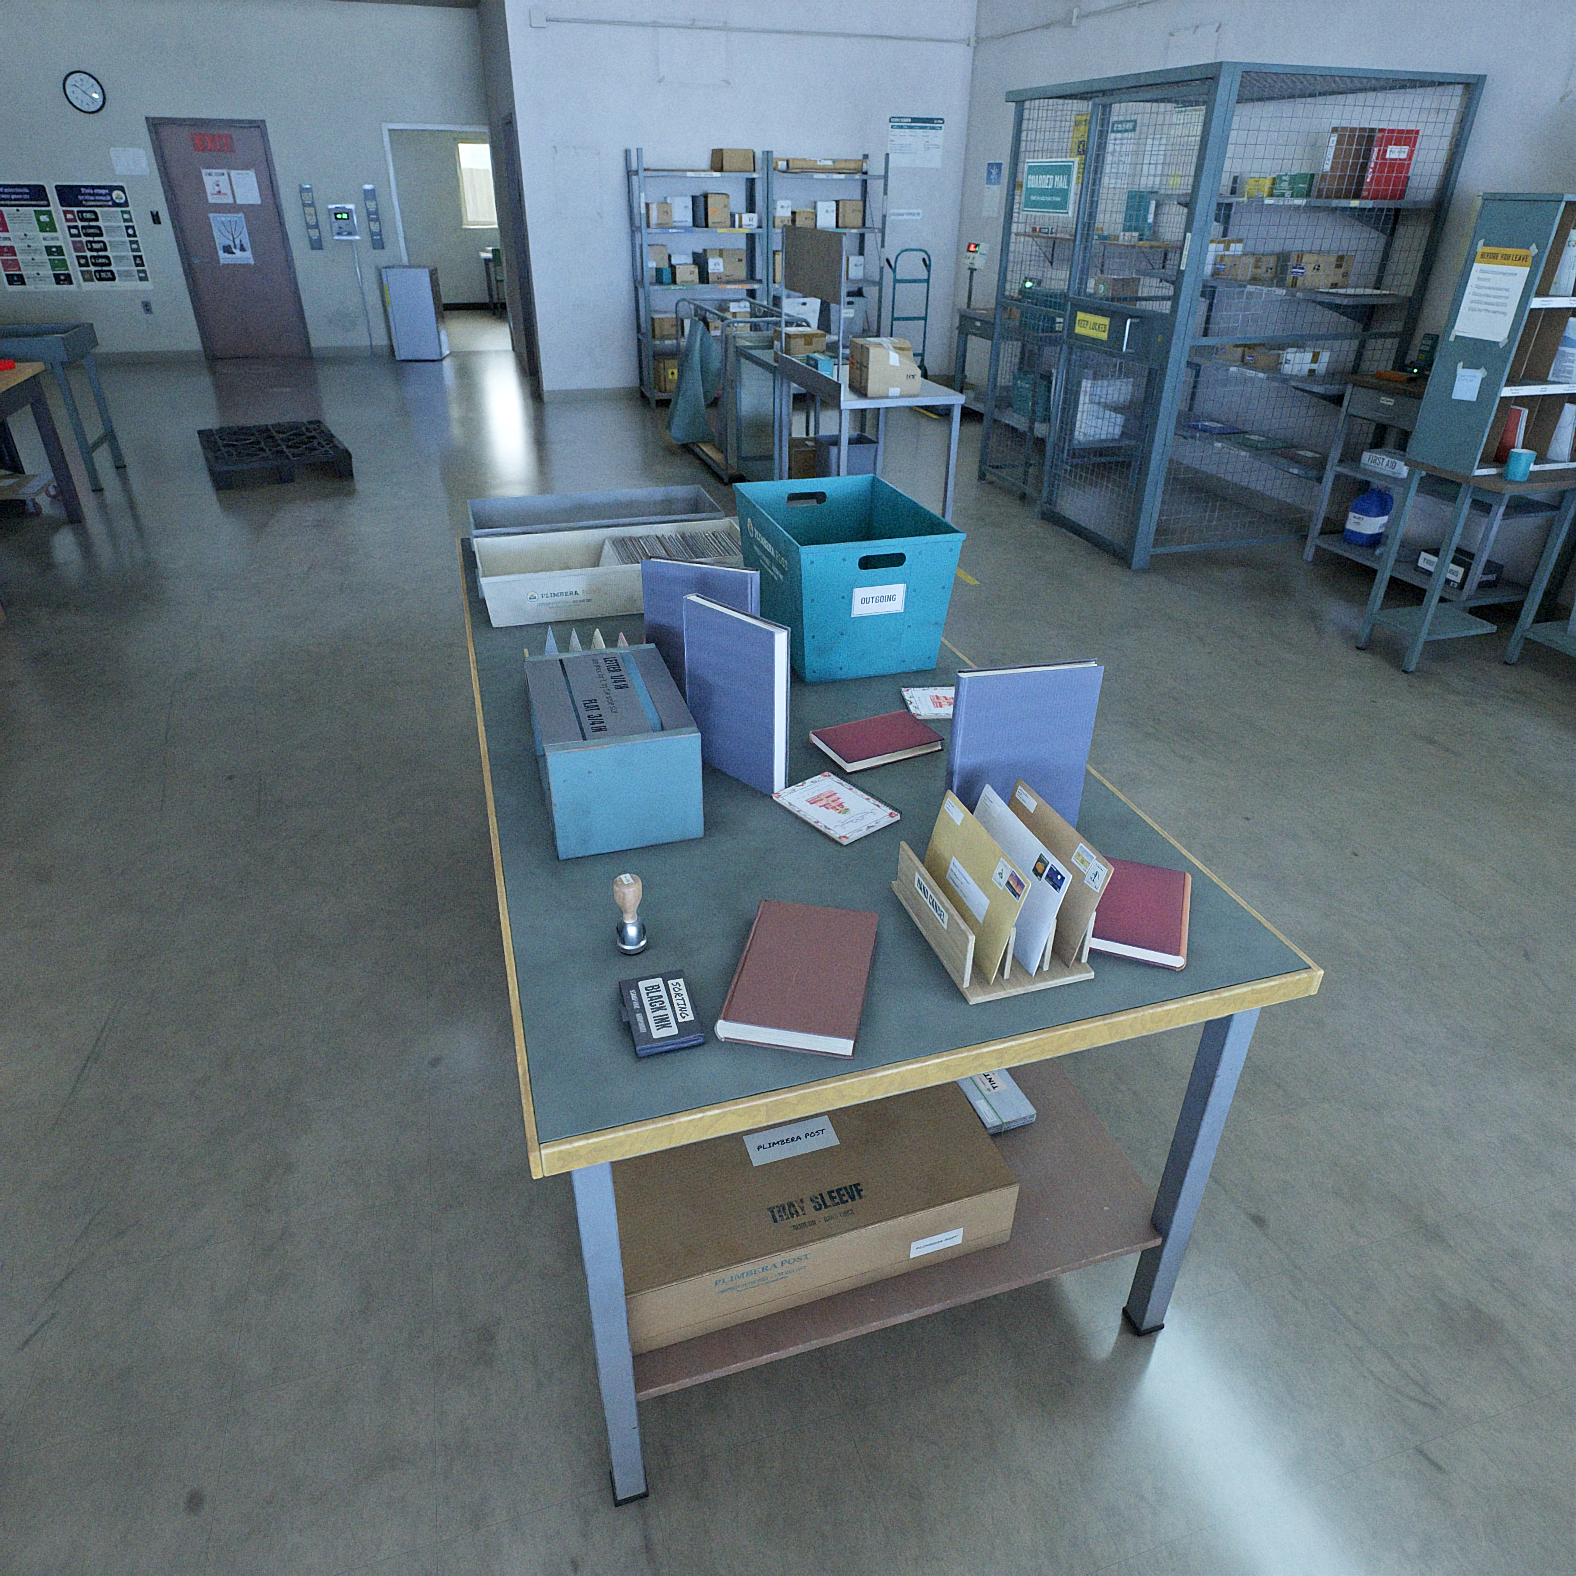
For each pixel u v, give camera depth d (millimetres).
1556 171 4319
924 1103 1689
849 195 8790
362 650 4207
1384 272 5136
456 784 3292
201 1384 1654
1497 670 4170
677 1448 1580
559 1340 1724
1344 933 2689
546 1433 1596
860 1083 1170
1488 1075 2264
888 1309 1523
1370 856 3000
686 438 7228
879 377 4455
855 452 5154
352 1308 1768
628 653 1752
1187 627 4534
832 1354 1709
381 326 10932
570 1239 1888
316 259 10481
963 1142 1621
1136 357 4939
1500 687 4028
